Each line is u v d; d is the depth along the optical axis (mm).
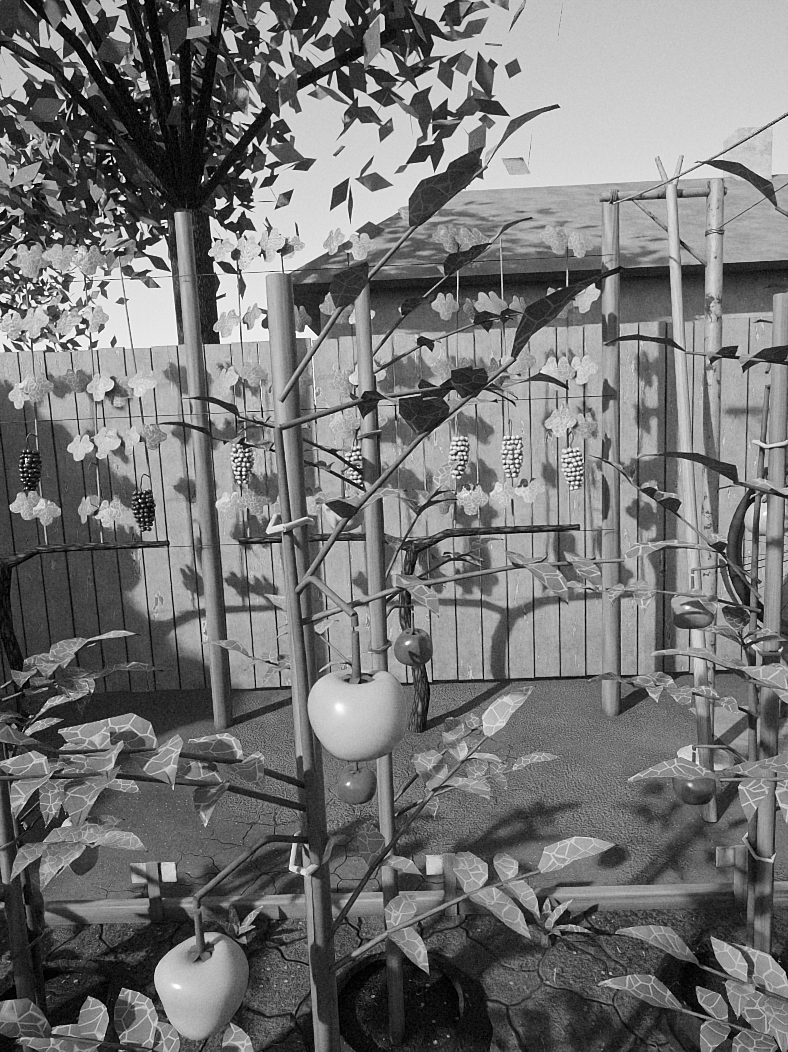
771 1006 585
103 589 2956
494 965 1218
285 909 1355
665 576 2899
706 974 1173
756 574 1005
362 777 1110
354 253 2312
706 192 2023
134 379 2411
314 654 585
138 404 2847
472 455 2849
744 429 2813
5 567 2515
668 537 2876
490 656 2961
